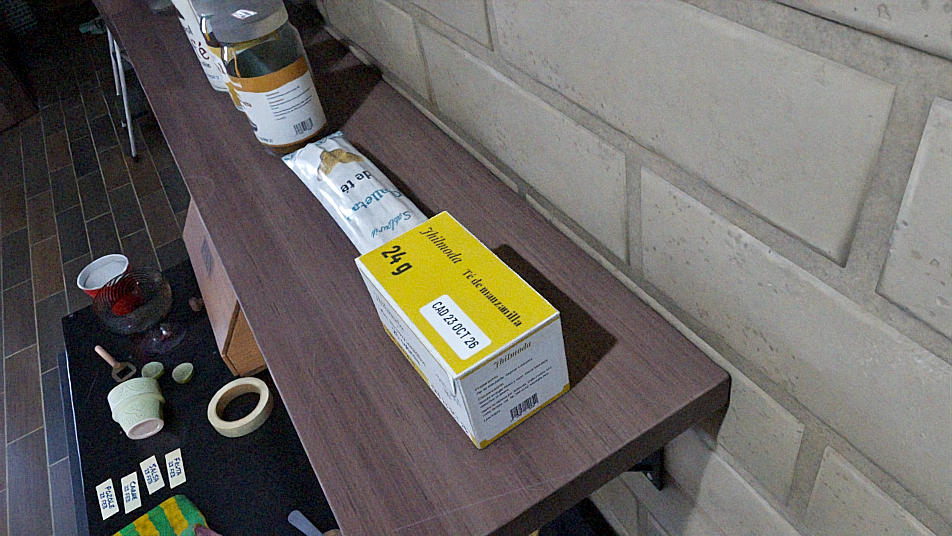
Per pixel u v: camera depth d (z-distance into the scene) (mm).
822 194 287
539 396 410
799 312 335
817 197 291
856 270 293
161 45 973
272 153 700
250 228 611
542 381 403
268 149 707
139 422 1117
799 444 392
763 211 324
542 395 411
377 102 740
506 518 373
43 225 3485
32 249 3342
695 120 337
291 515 1002
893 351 293
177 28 1012
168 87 864
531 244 531
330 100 763
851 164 267
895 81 237
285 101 647
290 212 618
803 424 380
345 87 779
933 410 289
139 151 3886
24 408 2564
